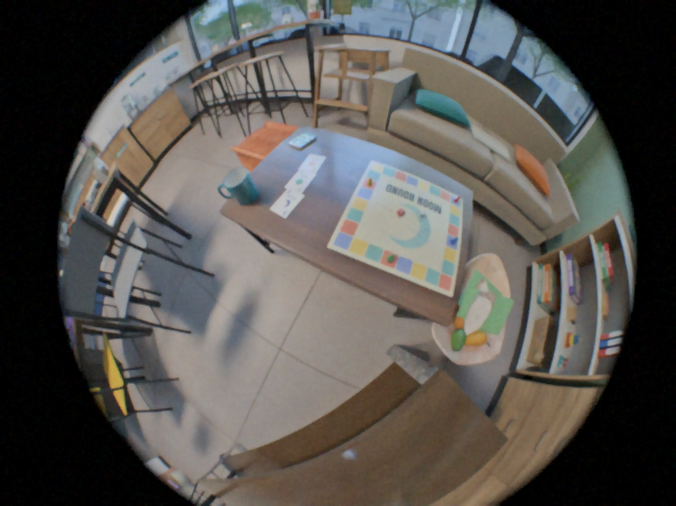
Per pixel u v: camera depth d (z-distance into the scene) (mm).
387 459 214
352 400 496
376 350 706
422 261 398
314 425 450
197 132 1372
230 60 828
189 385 550
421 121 615
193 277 777
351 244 407
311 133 567
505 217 771
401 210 425
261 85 1019
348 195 463
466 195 491
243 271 805
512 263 865
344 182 479
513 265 860
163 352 588
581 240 325
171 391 495
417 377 361
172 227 675
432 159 774
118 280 297
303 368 668
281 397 609
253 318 732
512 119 545
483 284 561
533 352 498
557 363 284
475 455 173
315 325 738
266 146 831
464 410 254
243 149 823
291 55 848
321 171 493
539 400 230
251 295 768
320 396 624
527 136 552
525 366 521
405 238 417
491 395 577
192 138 1326
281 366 665
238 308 742
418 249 408
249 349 680
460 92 638
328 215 440
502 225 964
